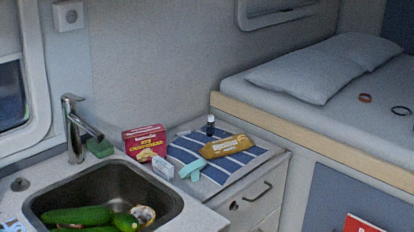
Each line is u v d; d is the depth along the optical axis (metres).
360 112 1.501
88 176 1.182
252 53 1.902
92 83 1.277
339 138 1.415
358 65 1.806
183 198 1.098
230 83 1.715
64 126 1.157
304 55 1.770
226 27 1.693
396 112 1.495
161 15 1.403
